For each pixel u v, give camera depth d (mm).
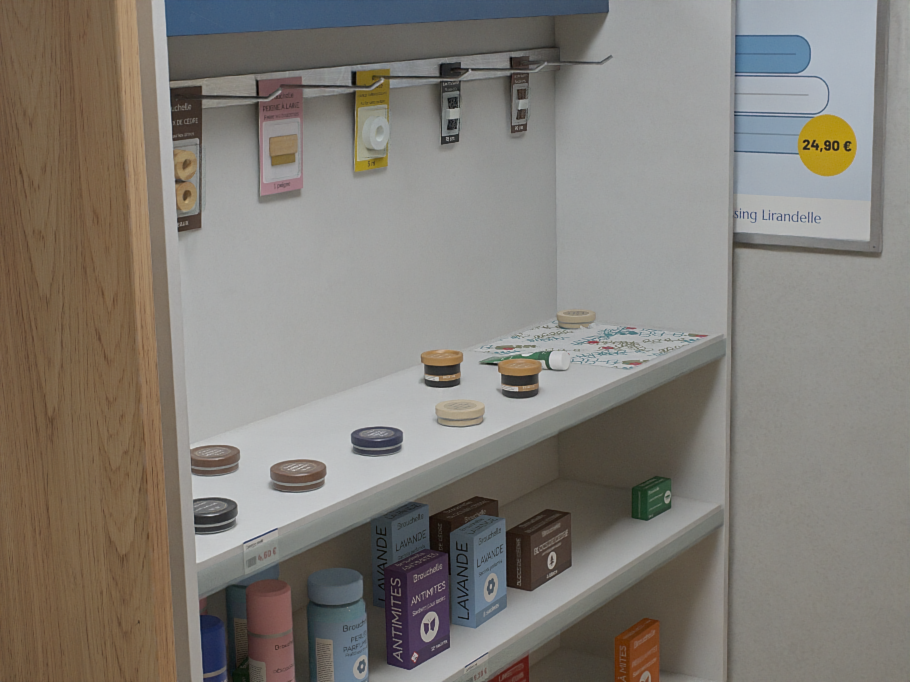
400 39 2585
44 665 1725
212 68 2232
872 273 2804
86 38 1526
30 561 1706
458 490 2854
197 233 2239
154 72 1663
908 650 2895
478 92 2785
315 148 2434
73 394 1624
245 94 2275
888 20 2704
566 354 2642
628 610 3115
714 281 2892
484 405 2347
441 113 2678
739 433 2997
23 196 1611
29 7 1559
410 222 2656
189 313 2241
